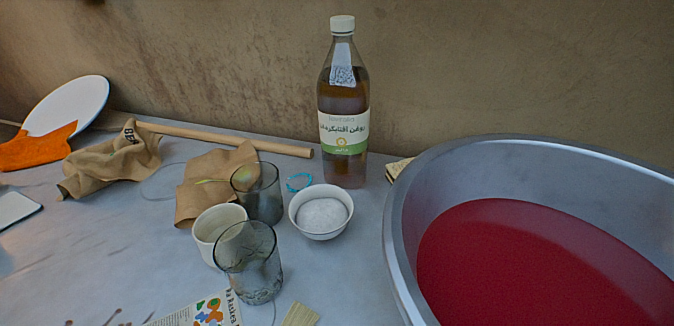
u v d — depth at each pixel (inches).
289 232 19.12
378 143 25.74
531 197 18.61
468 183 18.49
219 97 28.63
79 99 31.69
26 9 29.91
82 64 32.39
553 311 13.26
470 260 15.52
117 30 27.61
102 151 26.03
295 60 23.36
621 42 16.06
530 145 17.58
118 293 16.12
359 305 15.09
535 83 18.71
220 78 27.09
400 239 11.97
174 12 24.31
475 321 13.04
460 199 18.74
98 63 31.41
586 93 18.12
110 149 26.67
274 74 24.85
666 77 16.35
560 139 17.25
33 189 23.67
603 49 16.51
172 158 26.49
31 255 18.41
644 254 15.27
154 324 14.66
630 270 14.72
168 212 21.01
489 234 16.83
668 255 14.44
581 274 14.65
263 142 26.38
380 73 21.70
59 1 27.75
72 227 20.18
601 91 17.79
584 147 16.62
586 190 16.98
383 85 22.21
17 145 27.76
